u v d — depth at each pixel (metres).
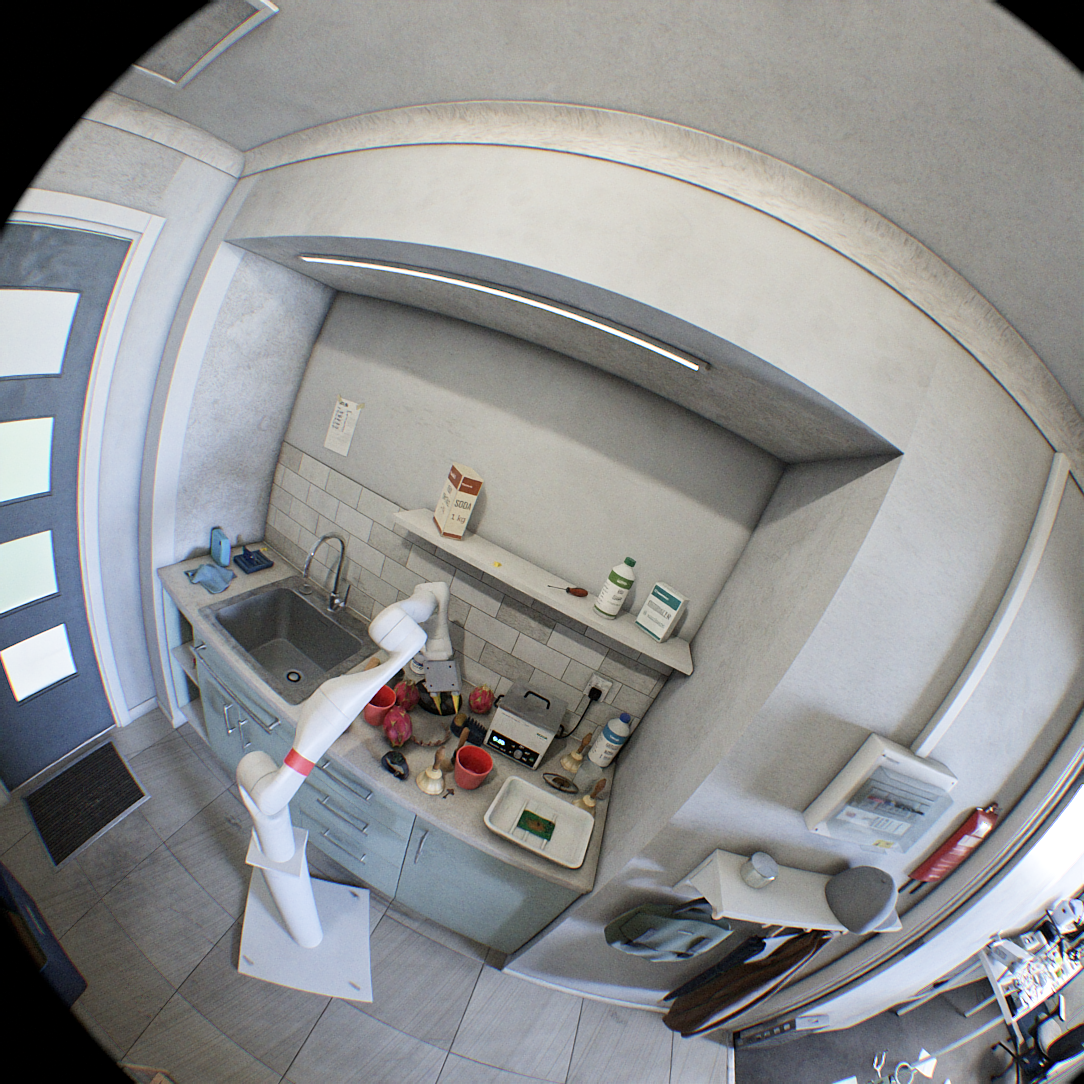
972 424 0.468
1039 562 0.488
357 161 0.471
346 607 1.350
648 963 0.895
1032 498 0.467
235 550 1.274
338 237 0.533
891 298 0.445
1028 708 0.552
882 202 0.321
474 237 0.512
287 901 0.572
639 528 1.232
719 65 0.203
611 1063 0.730
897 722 0.606
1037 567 0.492
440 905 1.009
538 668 1.379
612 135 0.410
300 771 0.521
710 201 0.452
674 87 0.272
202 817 0.867
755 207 0.438
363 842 0.977
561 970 0.975
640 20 0.148
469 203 0.495
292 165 0.470
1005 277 0.270
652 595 1.185
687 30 0.152
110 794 0.547
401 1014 0.678
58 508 0.414
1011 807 0.612
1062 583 0.482
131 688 0.893
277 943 0.657
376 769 0.881
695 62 0.210
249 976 0.464
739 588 1.070
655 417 1.150
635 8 0.126
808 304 0.477
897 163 0.231
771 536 1.002
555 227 0.496
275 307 0.926
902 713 0.600
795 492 0.958
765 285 0.480
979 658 0.531
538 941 0.927
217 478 1.057
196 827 0.809
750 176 0.404
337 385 1.251
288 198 0.501
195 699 1.191
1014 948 0.615
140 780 0.732
